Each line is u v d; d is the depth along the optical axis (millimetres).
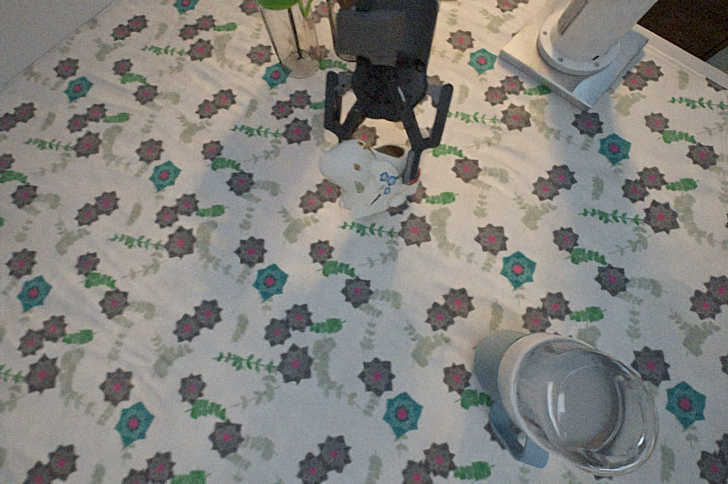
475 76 436
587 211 381
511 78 433
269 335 360
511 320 353
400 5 219
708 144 396
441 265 372
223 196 406
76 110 450
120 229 401
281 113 434
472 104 425
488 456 321
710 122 403
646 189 385
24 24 440
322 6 479
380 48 181
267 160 417
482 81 433
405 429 330
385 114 278
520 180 395
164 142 430
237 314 368
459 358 345
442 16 464
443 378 341
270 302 370
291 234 390
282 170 412
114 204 410
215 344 360
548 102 421
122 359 360
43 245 400
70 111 450
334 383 344
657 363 336
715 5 692
